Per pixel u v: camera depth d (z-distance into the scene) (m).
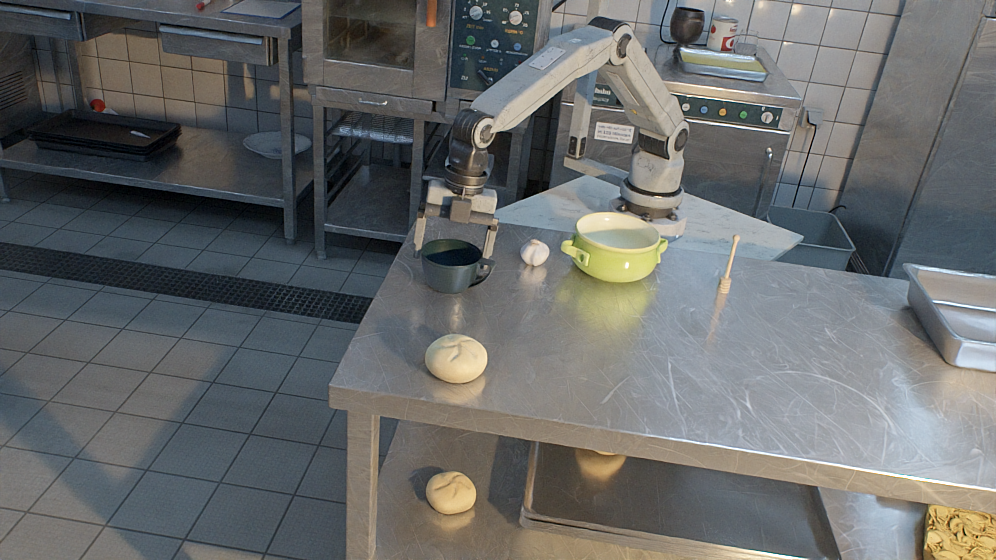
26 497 2.005
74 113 3.641
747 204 2.863
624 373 1.178
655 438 1.059
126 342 2.611
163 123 3.612
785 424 1.109
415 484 1.445
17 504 1.983
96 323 2.687
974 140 2.654
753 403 1.145
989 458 1.087
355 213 3.257
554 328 1.268
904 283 1.533
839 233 3.161
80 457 2.143
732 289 1.443
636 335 1.274
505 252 1.482
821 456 1.056
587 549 1.351
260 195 3.223
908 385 1.225
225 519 2.006
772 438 1.079
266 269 3.113
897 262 2.889
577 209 1.867
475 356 1.120
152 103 3.846
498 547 1.336
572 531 1.340
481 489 1.450
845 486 1.057
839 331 1.348
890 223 2.964
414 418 1.095
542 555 1.331
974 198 2.744
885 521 1.480
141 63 3.759
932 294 1.462
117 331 2.659
